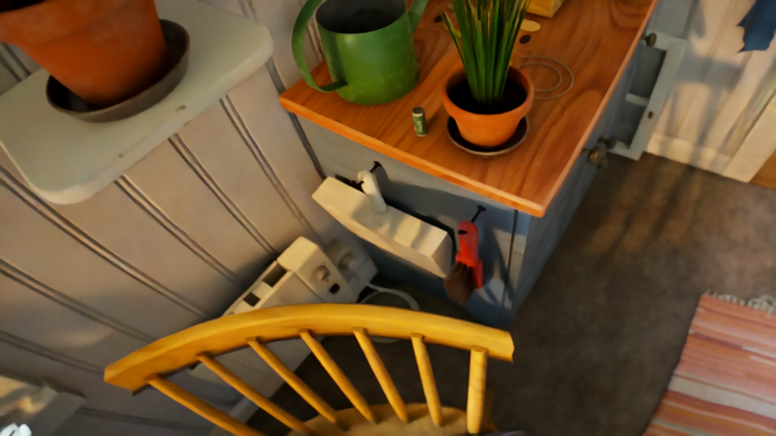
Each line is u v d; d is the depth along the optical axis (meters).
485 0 0.480
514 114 0.501
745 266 1.138
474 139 0.550
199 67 0.365
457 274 0.645
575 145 0.572
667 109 1.381
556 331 1.049
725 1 1.071
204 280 0.653
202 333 0.381
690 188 1.383
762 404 0.808
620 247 1.238
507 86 0.558
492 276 0.783
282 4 0.640
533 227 0.622
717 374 0.895
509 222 0.599
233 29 0.407
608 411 0.861
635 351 0.982
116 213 0.487
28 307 0.389
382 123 0.616
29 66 0.362
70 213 0.430
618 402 0.877
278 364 0.440
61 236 0.423
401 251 0.780
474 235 0.584
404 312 0.409
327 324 0.422
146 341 0.566
